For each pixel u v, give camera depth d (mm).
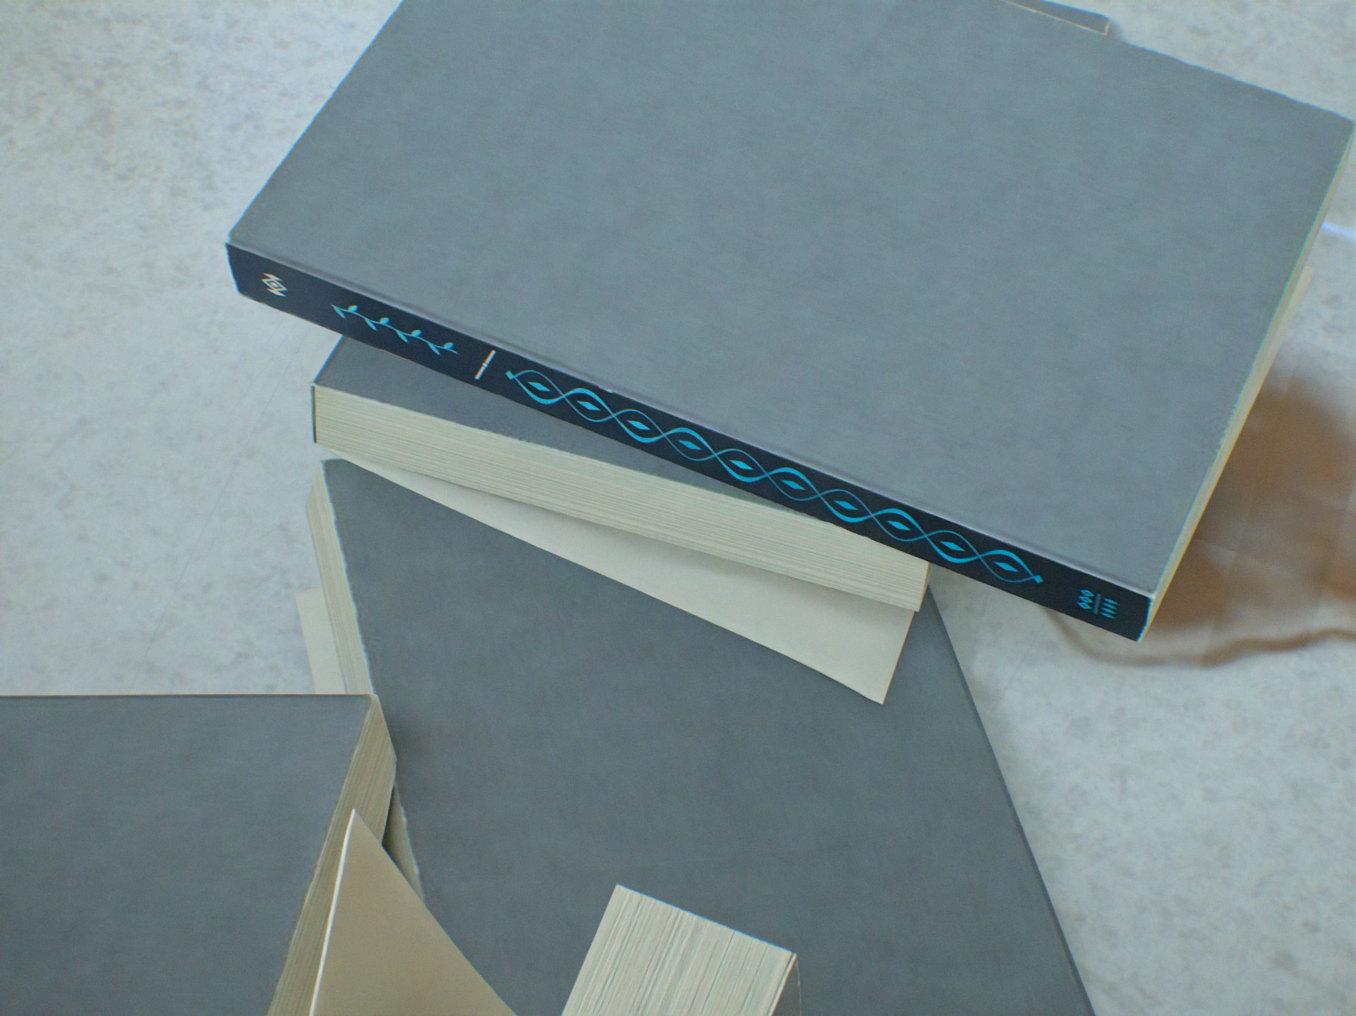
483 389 421
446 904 383
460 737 403
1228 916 435
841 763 423
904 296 411
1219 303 409
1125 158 426
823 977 395
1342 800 451
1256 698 463
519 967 380
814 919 402
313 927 355
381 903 219
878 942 402
